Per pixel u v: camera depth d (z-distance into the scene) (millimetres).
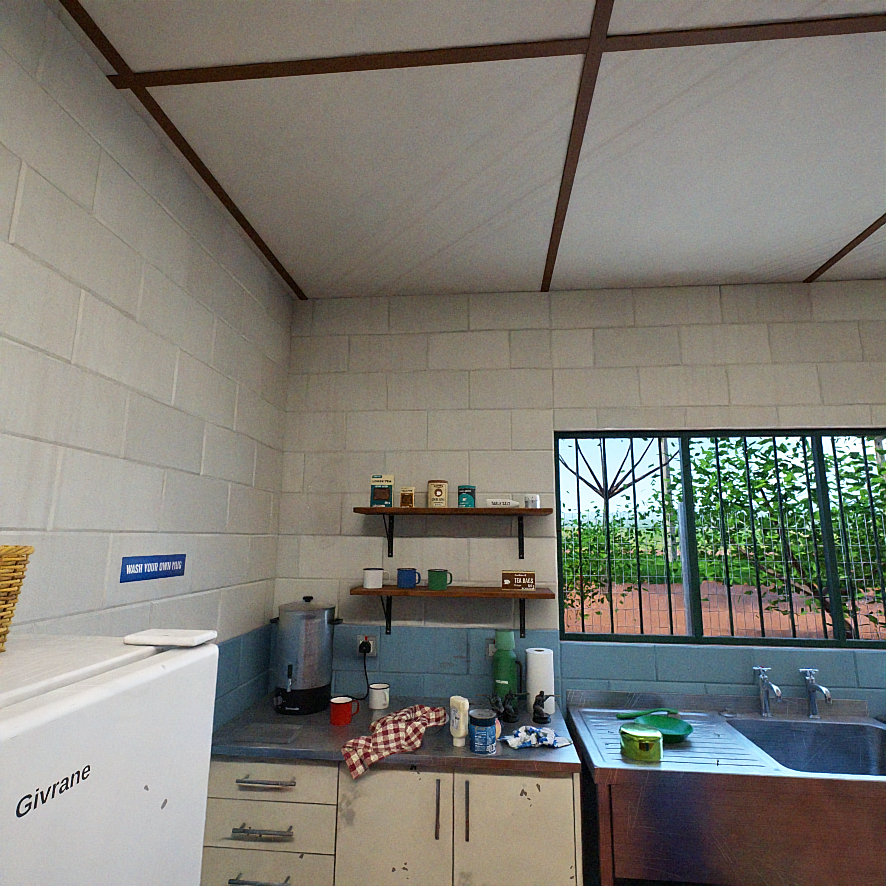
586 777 2162
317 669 2065
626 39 1261
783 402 2355
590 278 2433
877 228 2011
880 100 1437
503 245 2165
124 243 1440
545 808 1633
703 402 2388
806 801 1542
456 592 2108
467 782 1627
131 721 548
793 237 2089
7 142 1093
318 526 2453
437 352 2550
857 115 1489
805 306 2423
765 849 1531
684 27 1238
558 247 2165
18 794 418
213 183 1789
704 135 1567
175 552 1661
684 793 1575
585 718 2059
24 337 1129
